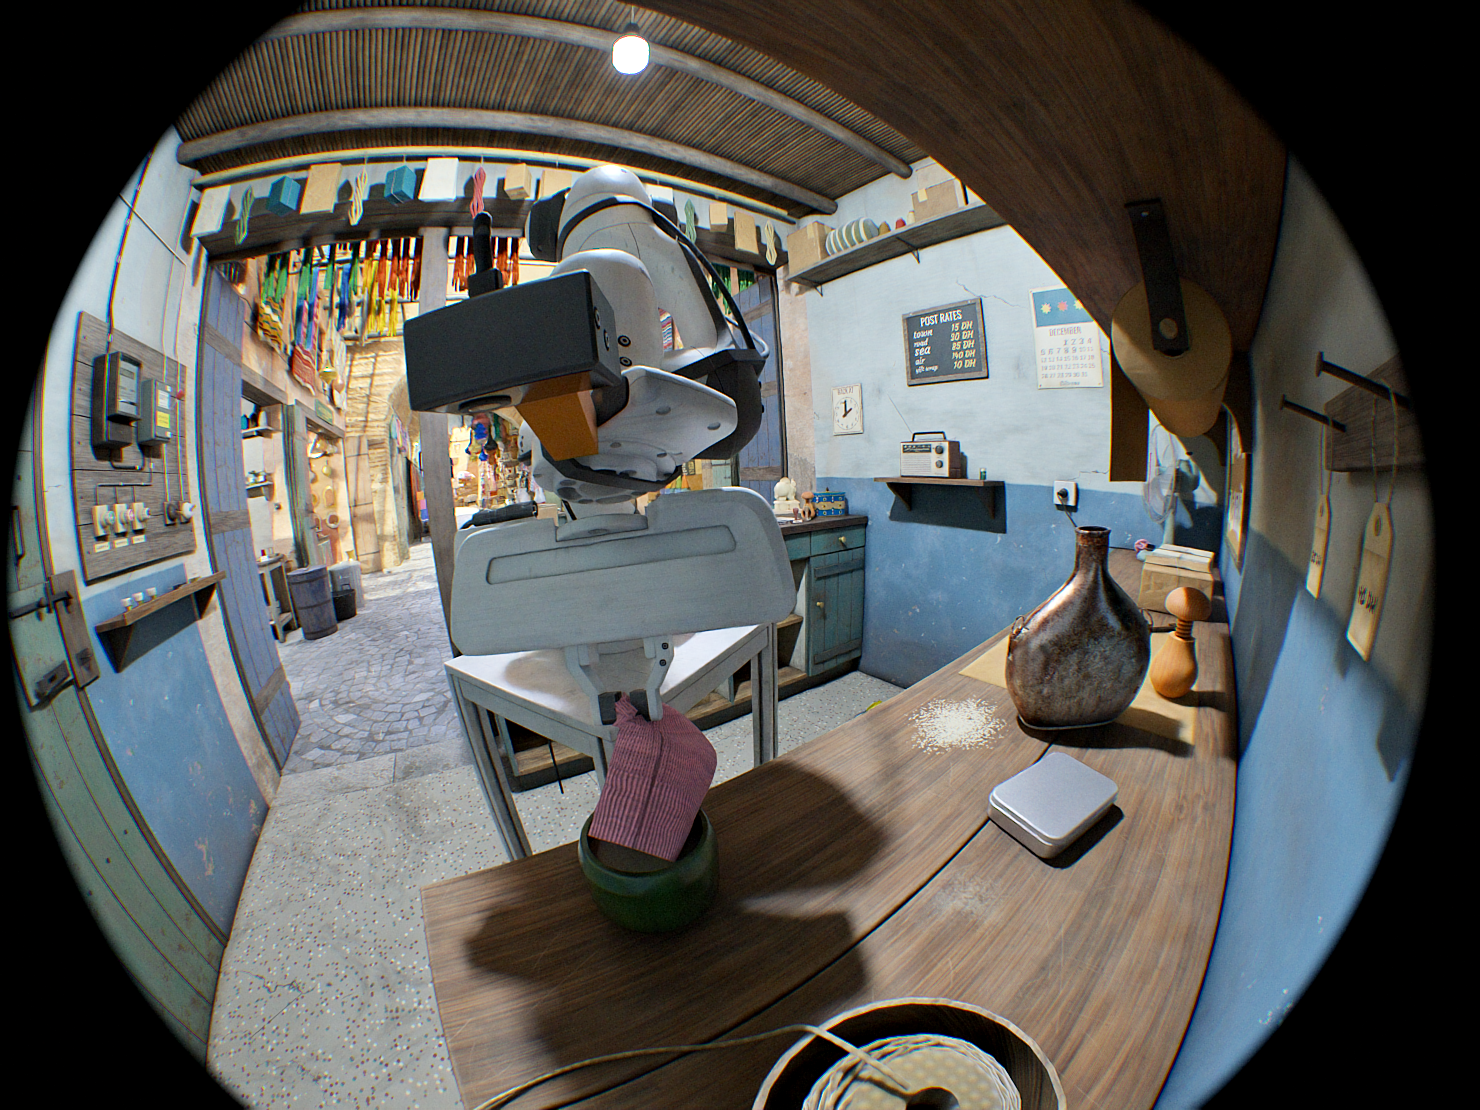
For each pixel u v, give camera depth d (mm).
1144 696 388
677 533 250
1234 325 307
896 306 1806
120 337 435
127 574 597
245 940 597
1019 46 93
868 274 1875
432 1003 658
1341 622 99
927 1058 89
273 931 676
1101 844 224
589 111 1117
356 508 6117
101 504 468
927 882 241
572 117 1134
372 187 1024
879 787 340
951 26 94
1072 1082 85
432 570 6265
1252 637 323
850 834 292
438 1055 528
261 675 1467
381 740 1804
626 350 248
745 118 1244
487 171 1254
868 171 1583
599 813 207
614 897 200
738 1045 147
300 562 3534
